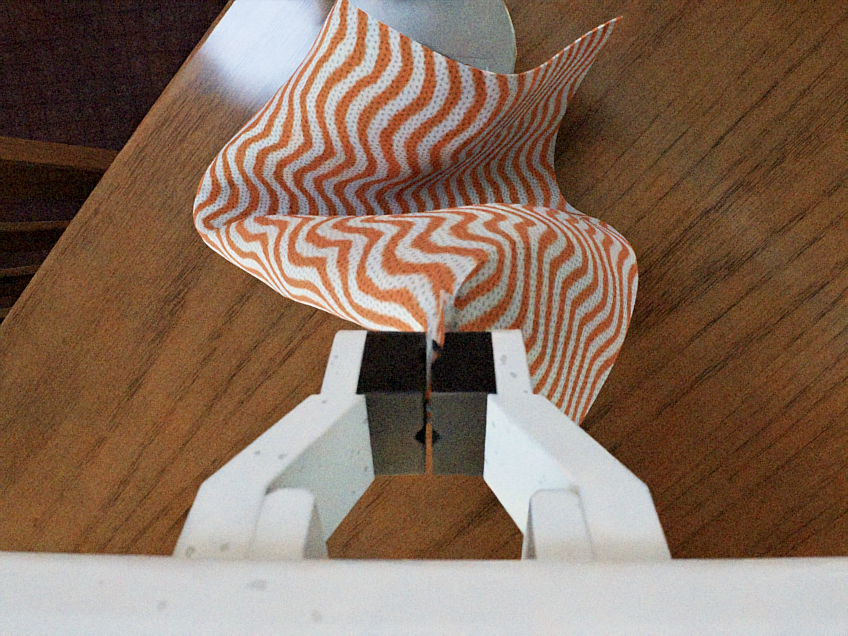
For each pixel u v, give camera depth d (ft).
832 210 0.994
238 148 0.741
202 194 0.792
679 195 1.000
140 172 1.035
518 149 0.878
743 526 1.165
